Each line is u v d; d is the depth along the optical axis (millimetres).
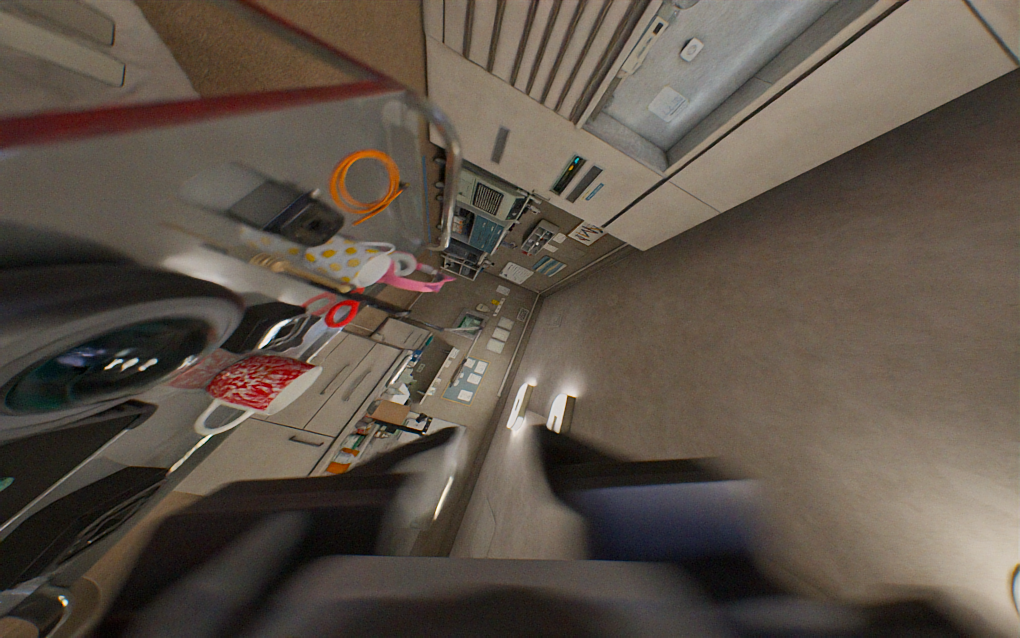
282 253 272
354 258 312
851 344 846
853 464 709
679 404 1257
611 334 2132
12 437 119
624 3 781
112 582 1269
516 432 2656
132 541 1225
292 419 1170
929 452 622
